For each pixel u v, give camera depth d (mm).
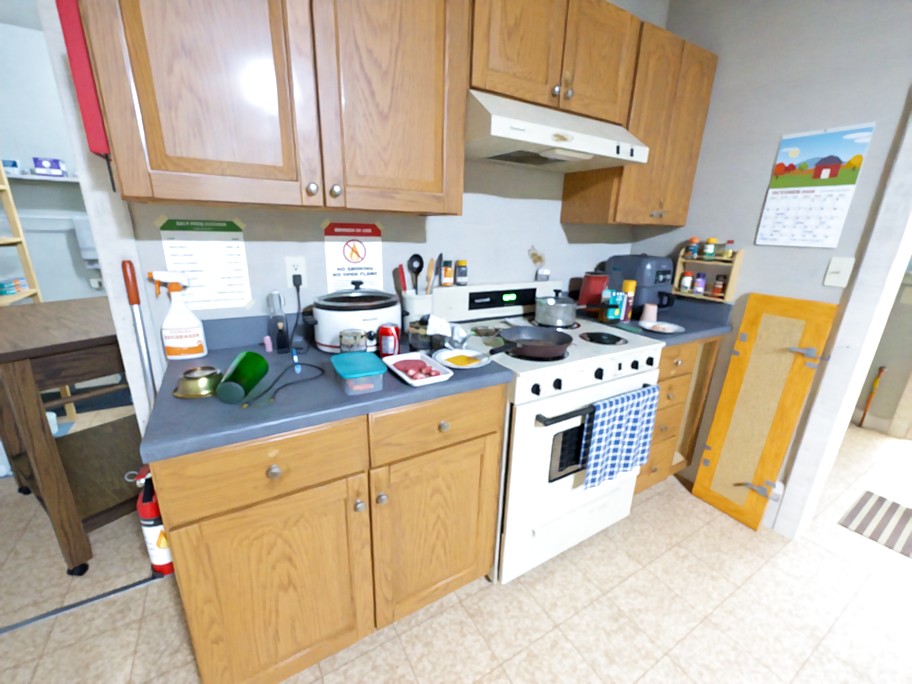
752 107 1697
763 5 1620
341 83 1017
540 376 1229
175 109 858
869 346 1517
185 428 801
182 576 848
